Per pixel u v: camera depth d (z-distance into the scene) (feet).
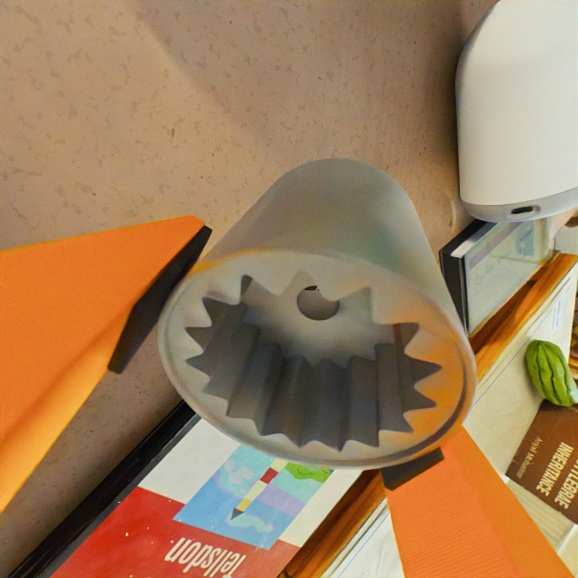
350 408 0.185
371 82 0.409
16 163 0.256
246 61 0.323
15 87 0.243
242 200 0.368
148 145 0.301
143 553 0.402
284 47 0.338
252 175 0.365
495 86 0.399
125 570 0.395
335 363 0.230
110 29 0.261
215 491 0.434
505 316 1.093
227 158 0.344
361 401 0.189
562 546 6.189
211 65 0.307
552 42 0.354
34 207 0.271
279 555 0.573
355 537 0.824
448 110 0.500
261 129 0.353
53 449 0.344
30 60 0.242
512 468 1.420
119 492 0.356
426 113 0.478
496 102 0.407
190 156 0.323
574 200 0.430
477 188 0.486
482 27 0.399
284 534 0.560
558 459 1.301
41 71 0.247
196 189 0.337
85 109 0.268
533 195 0.435
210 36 0.299
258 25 0.318
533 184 0.429
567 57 0.357
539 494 1.330
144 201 0.314
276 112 0.356
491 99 0.409
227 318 0.199
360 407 0.185
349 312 0.200
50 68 0.249
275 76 0.343
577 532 6.683
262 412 0.194
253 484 0.472
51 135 0.262
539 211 0.448
